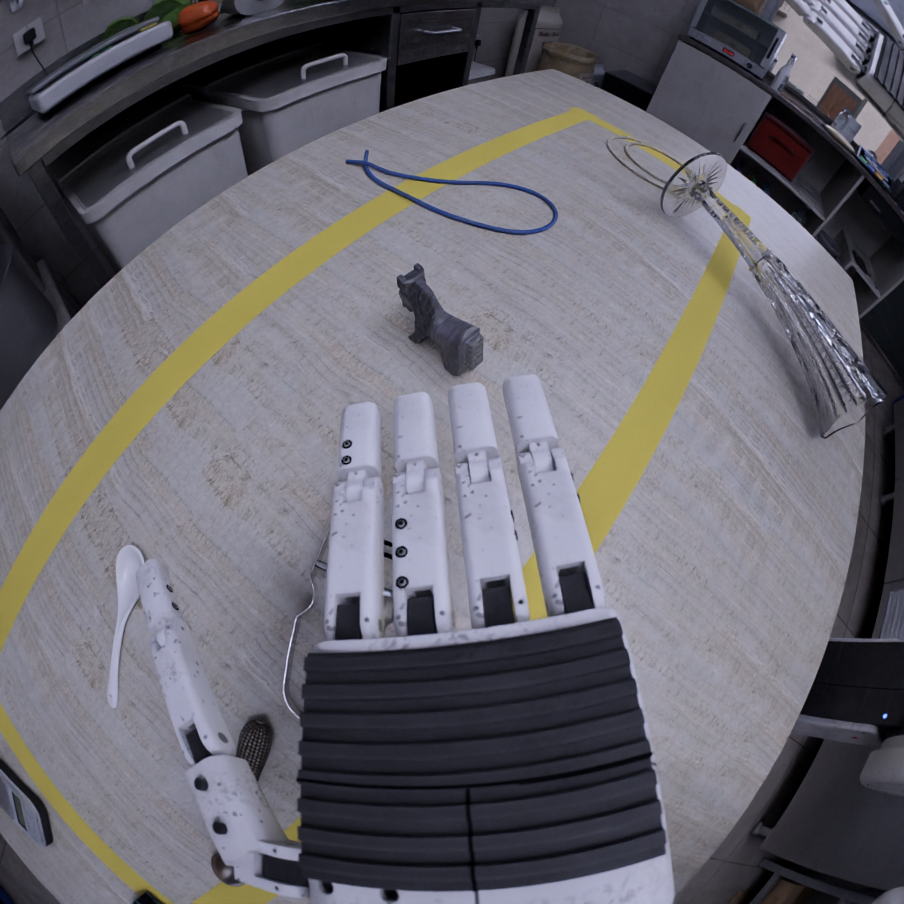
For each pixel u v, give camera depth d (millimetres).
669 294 395
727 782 223
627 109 622
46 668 187
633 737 63
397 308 340
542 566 106
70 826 121
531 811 55
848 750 571
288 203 379
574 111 560
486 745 66
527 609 99
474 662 81
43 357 282
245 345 312
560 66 1389
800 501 328
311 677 82
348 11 456
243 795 69
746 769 227
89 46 300
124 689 203
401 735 71
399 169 417
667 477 316
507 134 482
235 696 221
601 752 61
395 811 58
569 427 320
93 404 275
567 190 440
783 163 1189
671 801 217
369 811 58
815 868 300
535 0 706
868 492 1246
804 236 566
